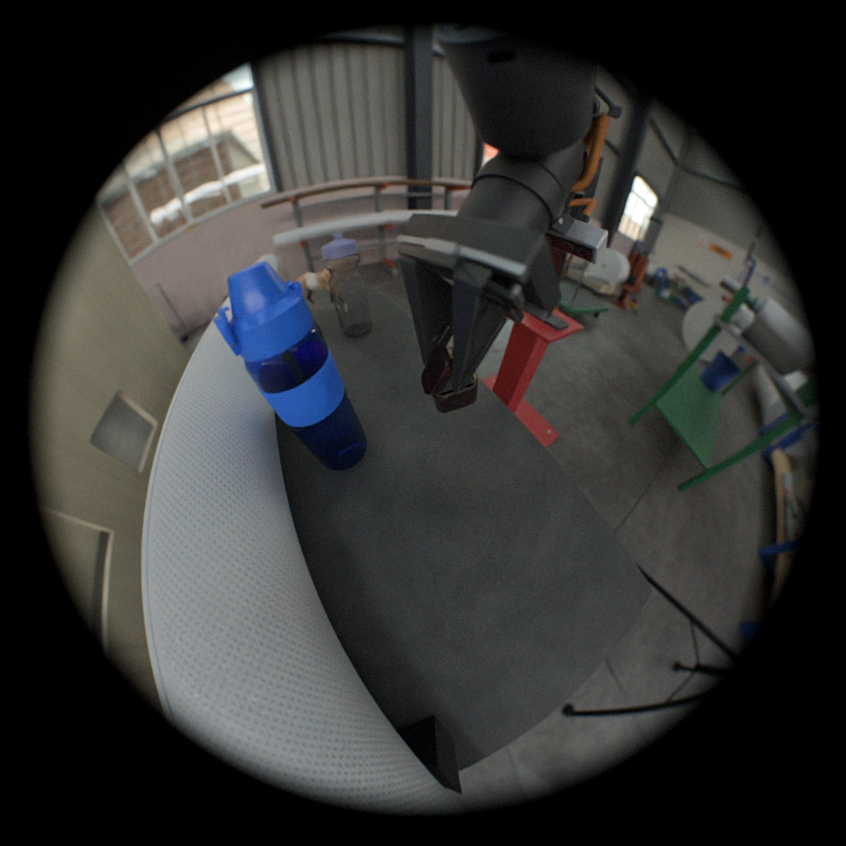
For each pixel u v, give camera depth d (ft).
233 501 0.349
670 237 11.155
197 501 0.287
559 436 3.231
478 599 0.581
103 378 0.546
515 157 0.193
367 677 0.403
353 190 6.351
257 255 6.702
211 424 0.417
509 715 0.291
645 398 3.822
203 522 0.270
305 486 0.831
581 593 0.543
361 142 4.789
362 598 0.583
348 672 0.266
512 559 0.660
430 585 0.619
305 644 0.246
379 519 0.763
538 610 0.533
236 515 0.334
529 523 0.737
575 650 0.409
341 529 0.733
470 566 0.655
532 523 0.736
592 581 0.562
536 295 0.318
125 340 0.740
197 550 0.229
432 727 0.261
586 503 0.762
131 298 0.742
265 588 0.277
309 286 1.510
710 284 9.439
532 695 0.330
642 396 3.860
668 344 6.031
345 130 4.091
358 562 0.662
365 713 0.189
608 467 2.835
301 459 0.908
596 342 5.180
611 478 2.715
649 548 1.937
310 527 0.728
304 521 0.740
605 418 3.450
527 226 0.267
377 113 3.783
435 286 0.428
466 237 0.278
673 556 1.742
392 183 5.260
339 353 1.380
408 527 0.746
